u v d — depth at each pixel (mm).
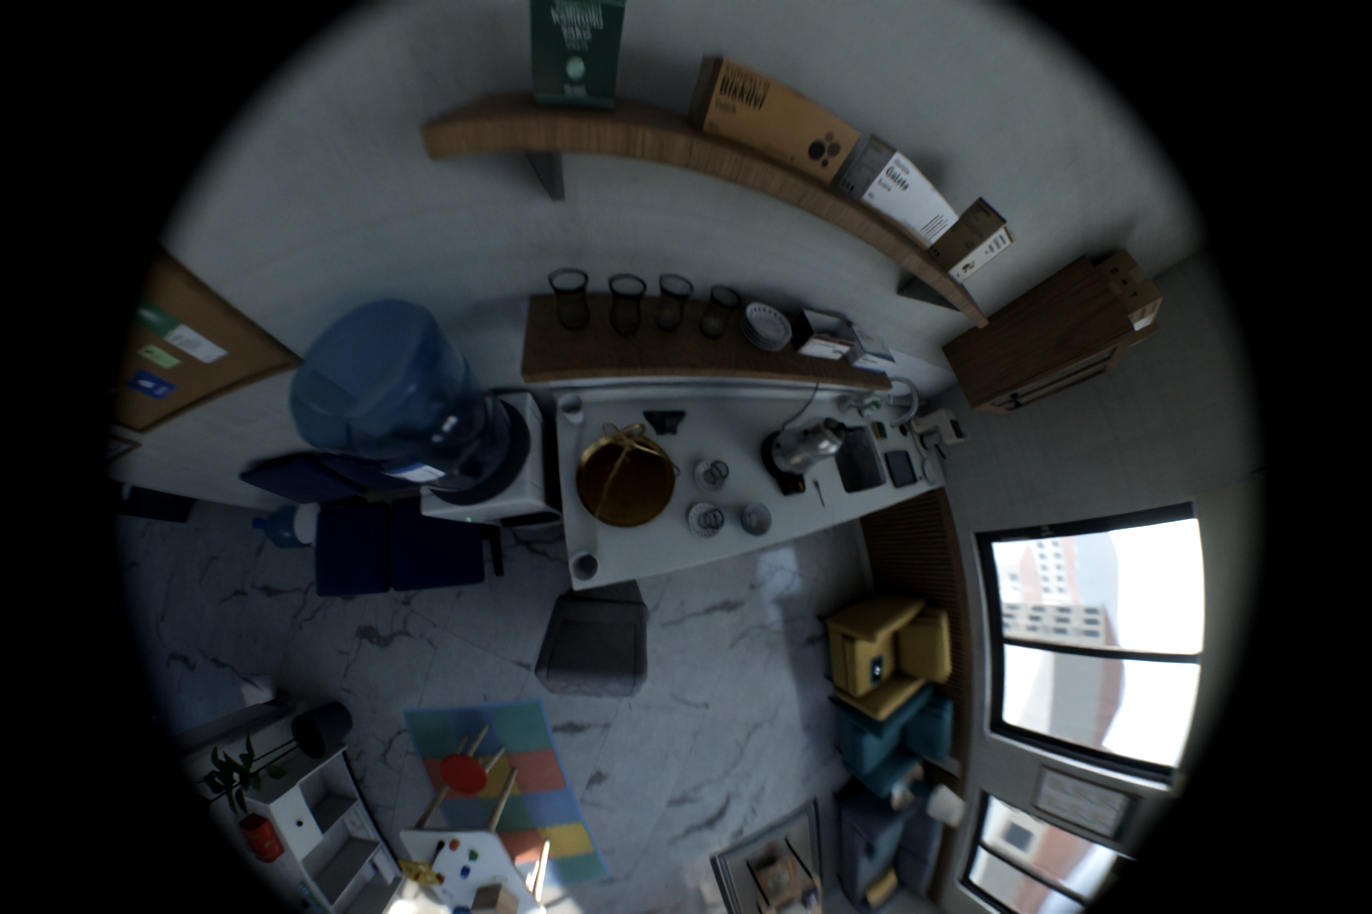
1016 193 176
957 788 861
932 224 213
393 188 135
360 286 217
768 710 1462
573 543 641
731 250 381
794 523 854
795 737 1448
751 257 400
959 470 1210
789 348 515
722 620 1557
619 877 804
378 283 232
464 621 1122
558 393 672
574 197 246
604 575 643
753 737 1379
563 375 361
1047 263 293
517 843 741
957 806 659
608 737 1164
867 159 163
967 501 1175
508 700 1072
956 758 966
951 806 682
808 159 158
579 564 626
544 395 704
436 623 1063
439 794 628
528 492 556
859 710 1317
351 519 730
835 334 545
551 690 654
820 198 168
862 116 153
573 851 818
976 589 1108
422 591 1082
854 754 1234
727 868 972
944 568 1317
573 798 970
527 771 956
